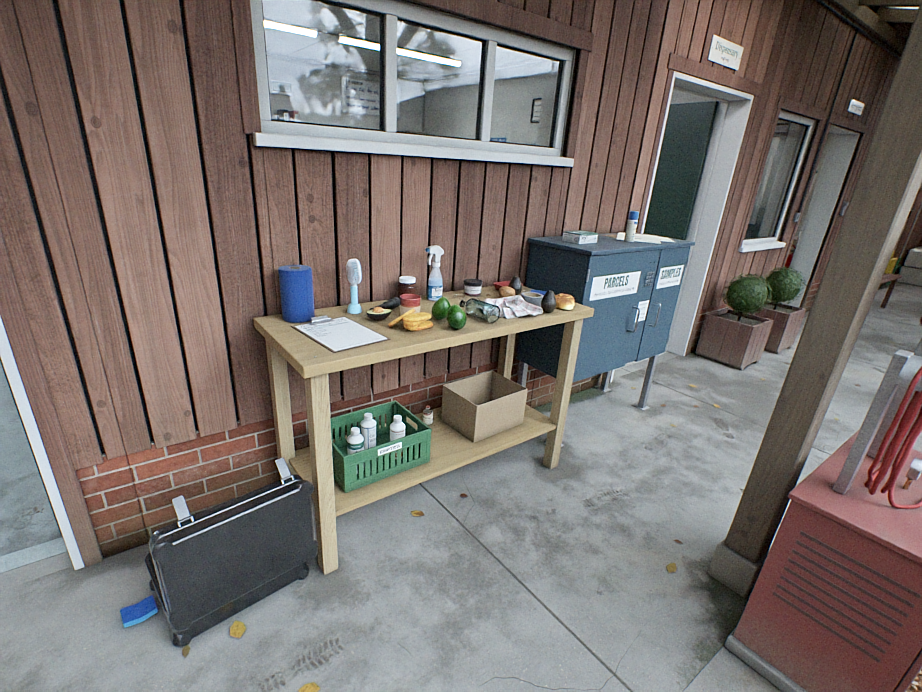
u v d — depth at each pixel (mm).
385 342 1636
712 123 3634
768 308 4537
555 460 2511
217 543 1386
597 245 2422
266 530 1494
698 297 4002
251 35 1501
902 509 1307
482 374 2478
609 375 3429
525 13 2060
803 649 1411
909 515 1284
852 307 1374
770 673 1487
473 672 1480
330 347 1555
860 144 5022
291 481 1560
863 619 1270
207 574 1396
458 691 1424
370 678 1446
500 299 2089
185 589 1362
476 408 2147
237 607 1613
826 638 1354
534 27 2112
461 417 2254
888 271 7419
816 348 1466
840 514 1274
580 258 2311
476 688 1435
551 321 2035
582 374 2575
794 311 4486
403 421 2179
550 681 1466
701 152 3719
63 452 1592
